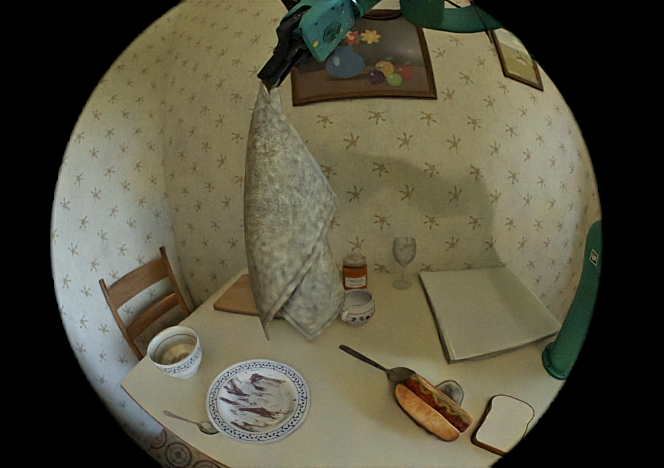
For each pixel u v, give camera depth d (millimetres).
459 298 521
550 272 616
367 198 731
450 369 330
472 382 282
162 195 900
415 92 568
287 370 365
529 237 614
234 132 751
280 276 259
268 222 252
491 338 351
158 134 800
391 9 436
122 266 656
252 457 193
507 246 654
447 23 179
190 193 883
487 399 232
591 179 397
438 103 570
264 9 531
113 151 548
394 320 510
